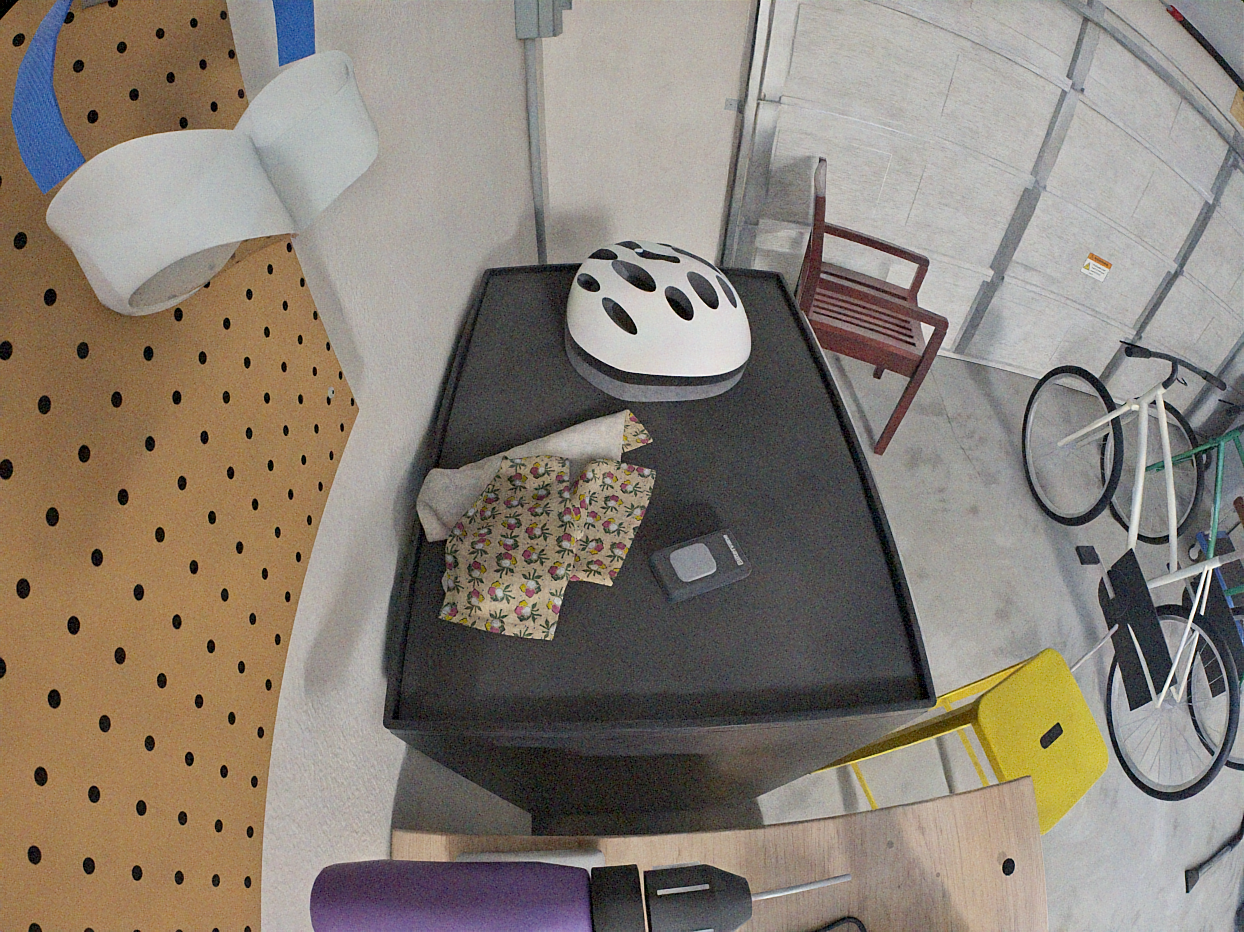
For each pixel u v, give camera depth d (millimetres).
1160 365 1947
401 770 461
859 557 481
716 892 213
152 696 144
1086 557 1375
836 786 1293
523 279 693
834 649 437
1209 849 1067
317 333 262
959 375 2160
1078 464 1951
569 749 449
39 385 80
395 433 464
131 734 129
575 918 201
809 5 868
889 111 1199
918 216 1584
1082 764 676
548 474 492
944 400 2048
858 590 464
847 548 485
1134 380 2112
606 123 1354
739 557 452
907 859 405
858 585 467
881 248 1547
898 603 459
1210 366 1805
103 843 103
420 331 507
